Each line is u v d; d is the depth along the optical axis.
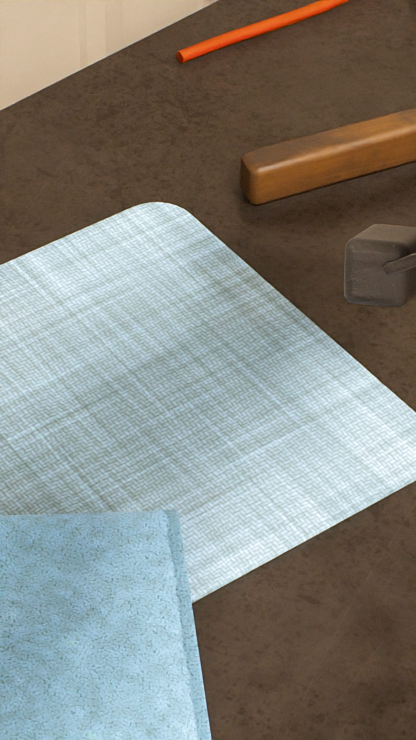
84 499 0.804
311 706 0.737
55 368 0.856
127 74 1.007
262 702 0.738
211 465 0.818
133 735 0.716
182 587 0.762
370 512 0.804
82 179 0.949
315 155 0.930
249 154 0.928
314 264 0.909
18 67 1.011
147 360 0.861
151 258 0.907
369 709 0.736
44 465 0.817
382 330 0.879
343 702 0.738
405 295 0.566
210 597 0.772
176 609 0.755
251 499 0.805
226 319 0.880
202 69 1.011
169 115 0.984
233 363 0.860
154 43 1.026
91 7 1.031
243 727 0.730
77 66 1.041
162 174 0.952
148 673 0.735
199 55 1.016
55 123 0.978
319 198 0.941
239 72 1.010
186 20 1.041
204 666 0.749
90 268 0.902
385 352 0.869
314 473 0.816
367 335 0.876
